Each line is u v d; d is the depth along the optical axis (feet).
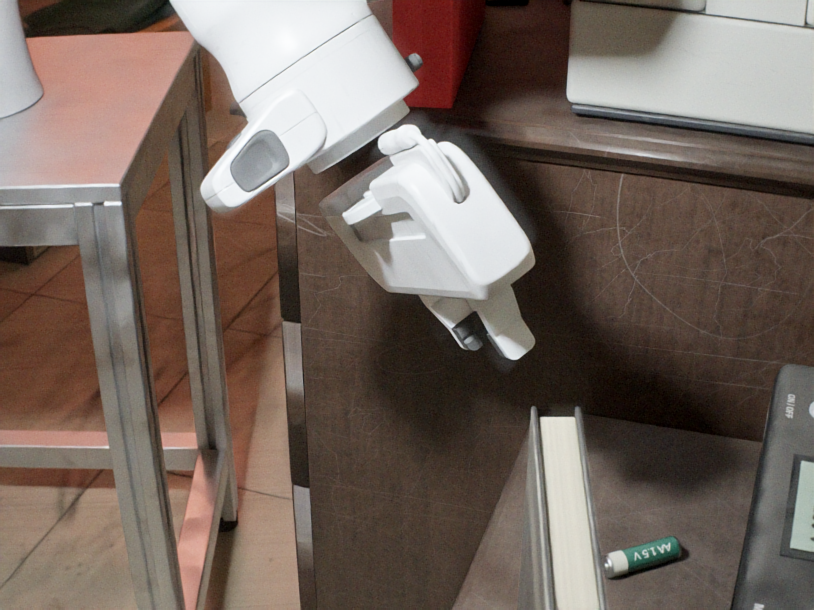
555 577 1.385
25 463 5.025
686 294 2.765
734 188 2.609
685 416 2.916
